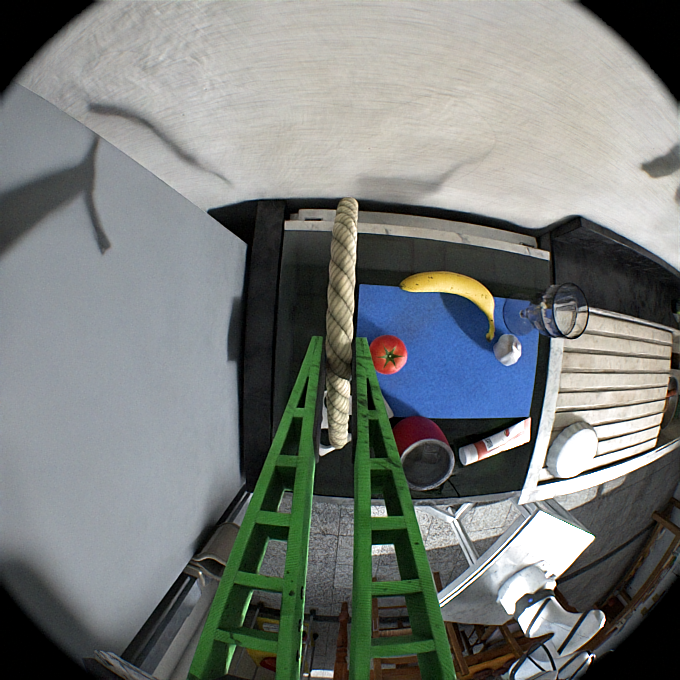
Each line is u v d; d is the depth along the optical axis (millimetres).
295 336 545
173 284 299
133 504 213
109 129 212
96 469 171
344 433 137
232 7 91
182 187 432
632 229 315
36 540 75
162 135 264
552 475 505
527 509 550
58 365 141
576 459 472
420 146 308
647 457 470
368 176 410
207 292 387
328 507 1419
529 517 518
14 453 85
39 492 99
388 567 1420
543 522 502
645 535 1277
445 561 1401
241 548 51
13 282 92
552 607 321
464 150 296
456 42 124
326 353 105
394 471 68
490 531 1379
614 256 432
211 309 404
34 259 108
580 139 184
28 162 72
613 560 1319
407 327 478
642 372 483
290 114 259
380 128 280
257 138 306
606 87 83
